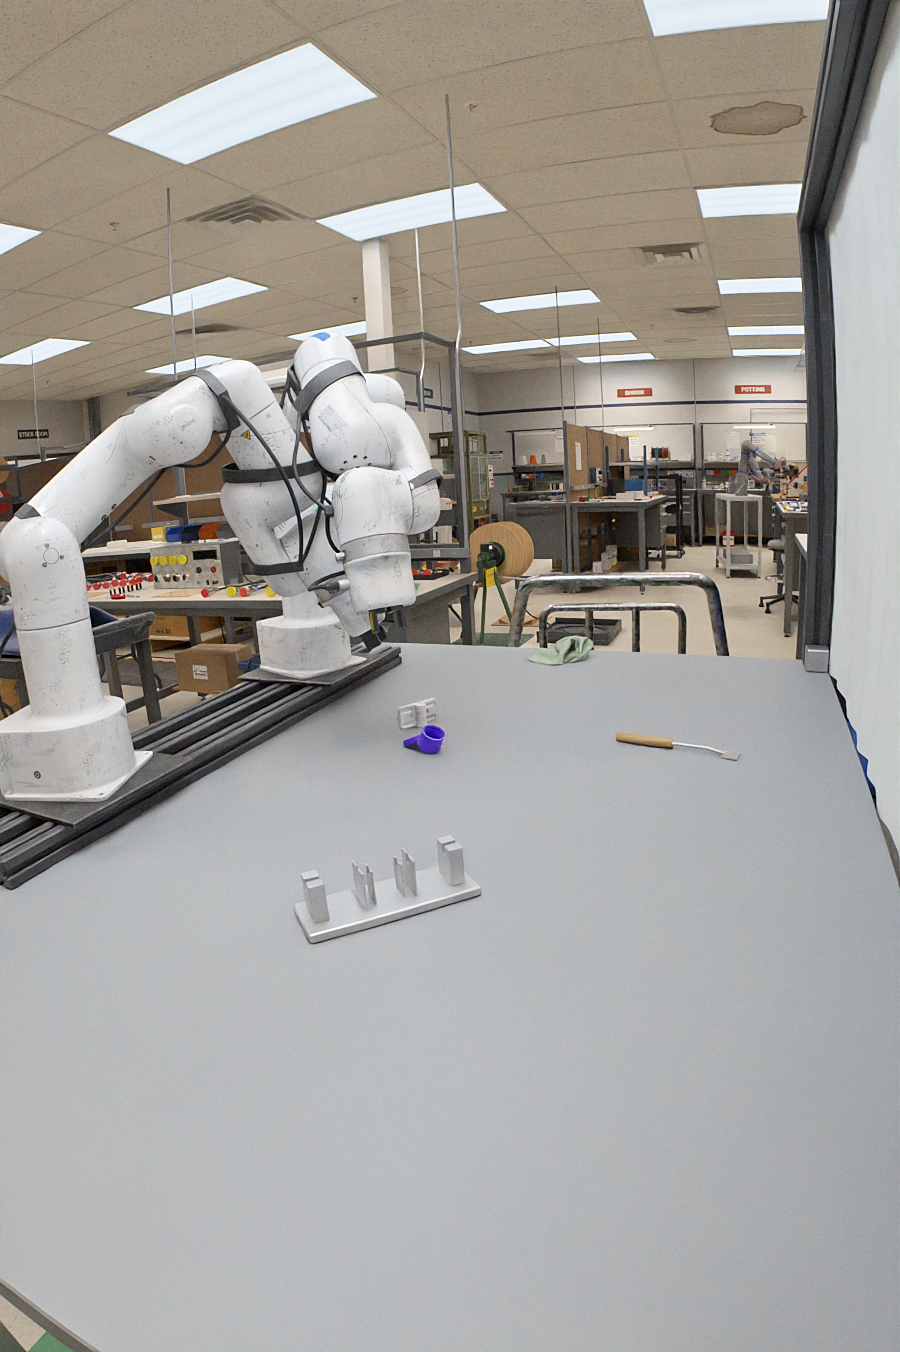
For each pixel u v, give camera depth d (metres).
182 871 0.607
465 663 1.264
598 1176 0.300
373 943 0.502
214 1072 0.375
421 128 3.099
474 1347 0.219
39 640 0.652
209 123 2.779
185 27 2.005
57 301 5.156
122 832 0.682
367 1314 0.234
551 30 2.248
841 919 0.478
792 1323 0.210
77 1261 0.246
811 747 0.798
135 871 0.607
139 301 5.631
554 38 2.307
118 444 0.770
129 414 0.759
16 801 0.670
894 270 0.546
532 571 8.907
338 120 2.944
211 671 3.787
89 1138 0.319
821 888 0.521
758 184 3.735
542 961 0.472
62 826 0.628
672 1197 0.282
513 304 7.139
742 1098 0.336
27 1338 0.765
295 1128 0.337
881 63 0.451
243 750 0.886
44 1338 0.618
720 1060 0.365
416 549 3.370
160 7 1.855
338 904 0.540
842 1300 0.215
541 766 0.805
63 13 1.756
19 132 2.473
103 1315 0.222
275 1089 0.364
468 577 3.275
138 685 4.620
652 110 2.915
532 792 0.740
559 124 3.103
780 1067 0.353
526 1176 0.303
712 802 0.686
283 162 3.354
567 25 2.210
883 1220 0.247
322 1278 0.250
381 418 0.811
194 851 0.643
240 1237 0.269
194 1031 0.409
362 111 2.876
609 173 3.736
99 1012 0.422
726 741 0.838
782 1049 0.366
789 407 10.470
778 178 3.636
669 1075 0.360
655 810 0.680
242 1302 0.236
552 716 0.967
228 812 0.724
